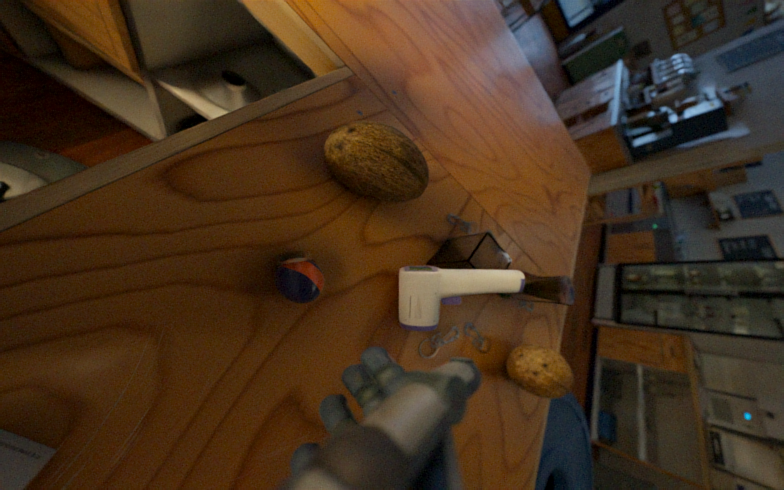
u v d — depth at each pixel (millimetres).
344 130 235
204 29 537
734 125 2158
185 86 573
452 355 377
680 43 4364
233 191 238
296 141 286
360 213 321
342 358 274
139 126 790
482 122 563
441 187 432
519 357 402
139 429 177
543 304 587
